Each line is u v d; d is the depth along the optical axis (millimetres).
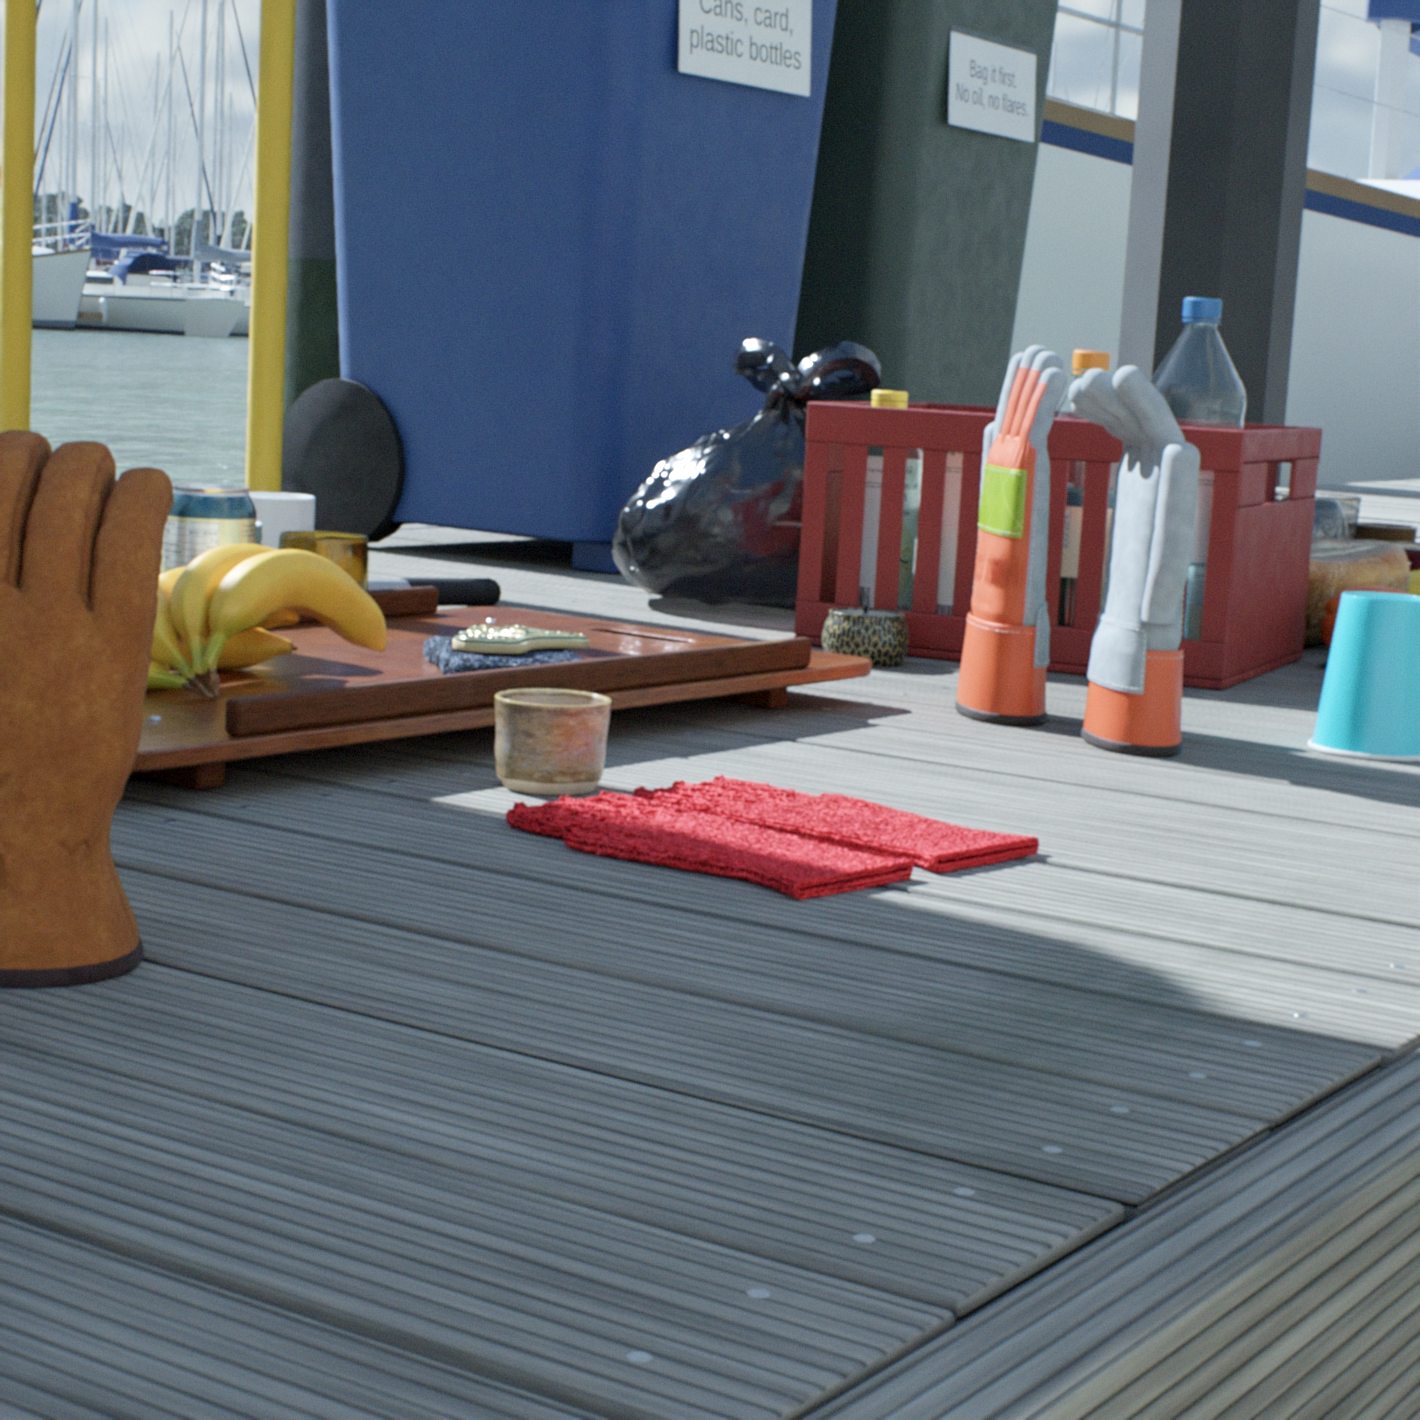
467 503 3012
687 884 1317
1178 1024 1091
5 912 1051
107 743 1061
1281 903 1357
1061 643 2266
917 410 2301
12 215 2967
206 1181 828
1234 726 1997
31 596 1054
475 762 1649
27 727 1052
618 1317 733
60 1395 661
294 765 1600
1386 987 1179
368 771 1594
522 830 1434
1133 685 1816
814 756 1745
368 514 3086
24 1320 709
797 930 1229
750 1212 828
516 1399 675
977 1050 1037
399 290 3029
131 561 1059
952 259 3439
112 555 1060
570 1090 950
